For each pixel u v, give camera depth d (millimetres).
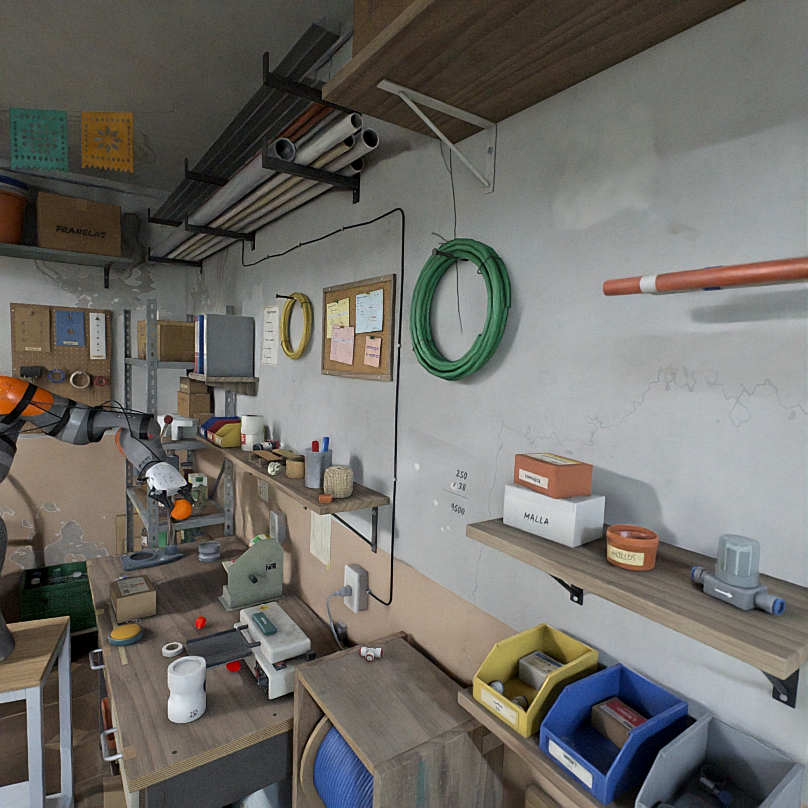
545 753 691
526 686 829
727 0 646
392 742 906
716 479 687
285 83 1299
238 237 2122
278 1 1403
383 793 839
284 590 1872
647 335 762
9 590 2852
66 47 1654
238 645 1383
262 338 2110
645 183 760
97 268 2948
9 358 2759
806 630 503
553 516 729
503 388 1004
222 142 1715
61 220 2592
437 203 1159
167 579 1927
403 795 864
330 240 1594
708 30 684
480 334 996
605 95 810
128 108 2058
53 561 2956
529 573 959
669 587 591
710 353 690
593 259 834
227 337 2111
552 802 907
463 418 1102
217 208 1796
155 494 1674
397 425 1310
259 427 1913
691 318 710
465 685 1115
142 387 3136
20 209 2556
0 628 1479
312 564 1753
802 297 605
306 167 1350
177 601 1761
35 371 2761
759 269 526
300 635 1356
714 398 687
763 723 648
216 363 2094
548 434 916
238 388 2152
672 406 734
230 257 2447
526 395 956
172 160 2605
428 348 1134
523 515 770
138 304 3082
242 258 2284
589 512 724
